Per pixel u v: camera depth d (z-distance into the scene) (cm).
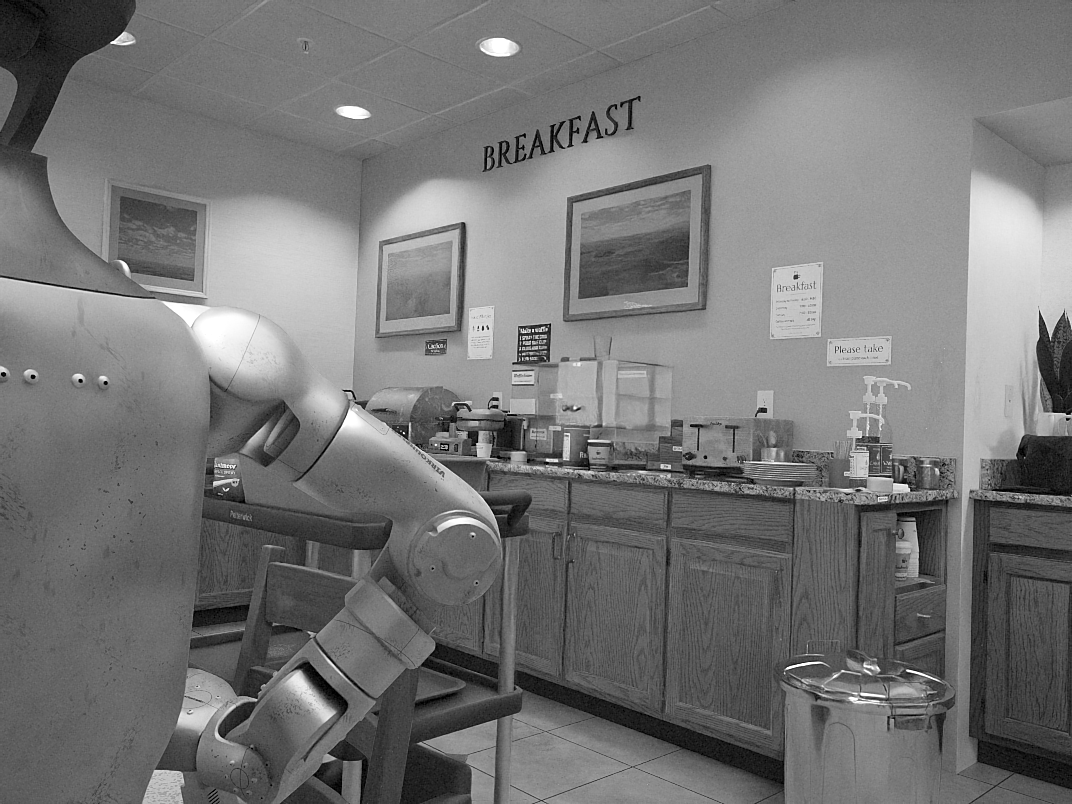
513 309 450.3
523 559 343.9
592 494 318.4
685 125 374.5
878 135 311.6
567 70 410.3
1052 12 272.8
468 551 56.6
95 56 416.9
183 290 483.8
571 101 426.0
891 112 308.5
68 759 40.2
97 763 41.4
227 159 503.2
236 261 507.2
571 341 418.6
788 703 216.8
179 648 45.3
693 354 366.0
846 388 316.0
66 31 44.6
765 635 264.8
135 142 468.6
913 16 304.5
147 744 43.8
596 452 325.1
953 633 285.5
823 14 329.5
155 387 42.9
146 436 42.4
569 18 358.6
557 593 329.2
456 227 483.6
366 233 556.5
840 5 324.7
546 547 334.8
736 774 274.9
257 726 55.2
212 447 52.6
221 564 438.1
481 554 56.9
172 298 482.3
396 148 535.7
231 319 51.6
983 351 296.7
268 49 400.3
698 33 367.7
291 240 530.8
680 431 352.1
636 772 273.3
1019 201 318.8
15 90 430.2
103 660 41.3
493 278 463.0
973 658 289.5
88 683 40.7
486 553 57.1
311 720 54.6
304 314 537.0
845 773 203.6
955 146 292.0
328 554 451.4
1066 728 268.5
